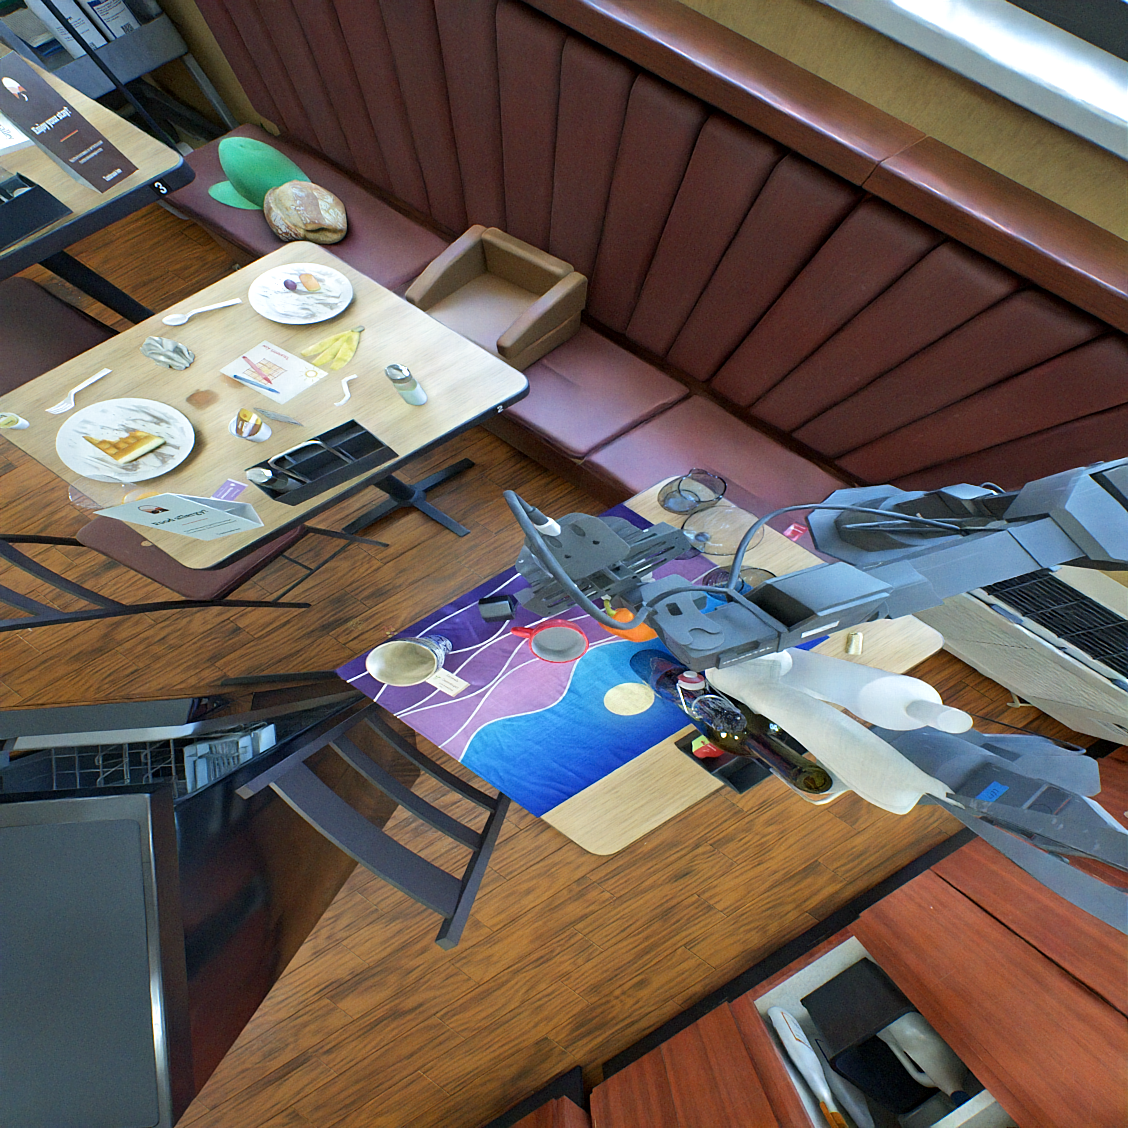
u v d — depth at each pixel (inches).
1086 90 14.63
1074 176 16.62
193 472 25.02
